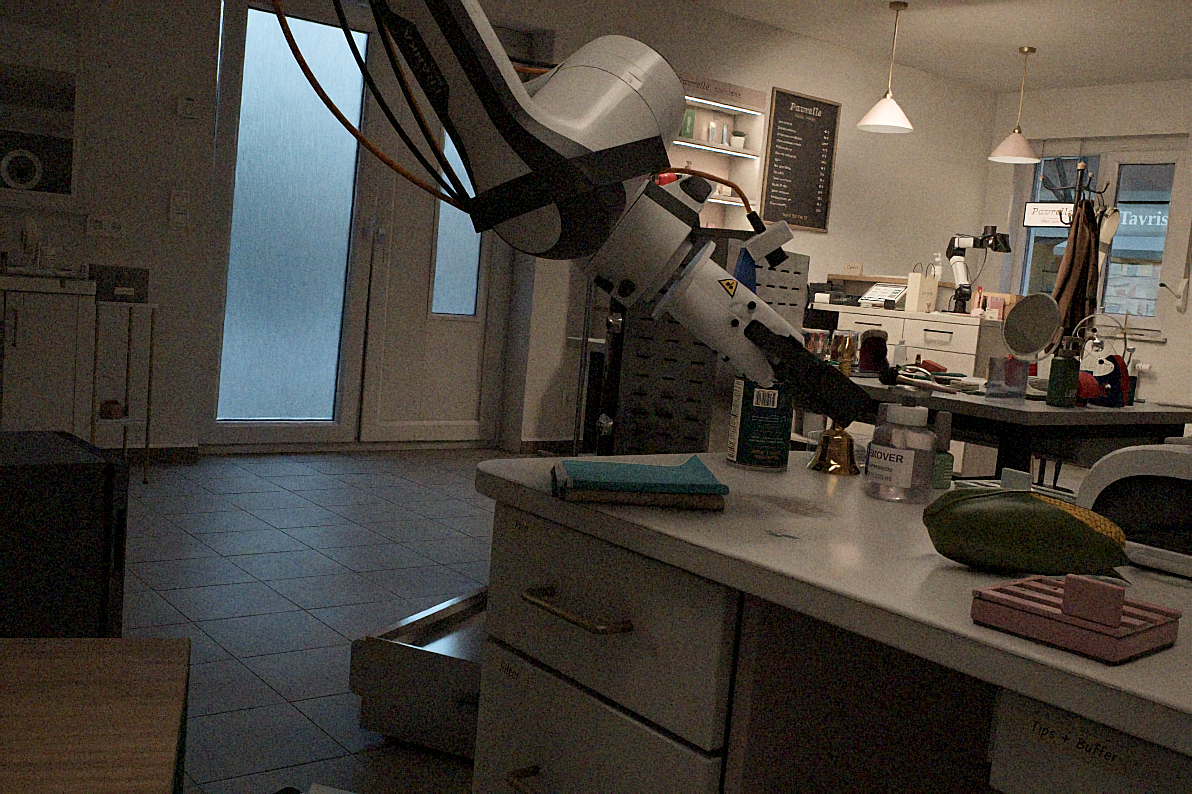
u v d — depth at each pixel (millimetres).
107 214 4732
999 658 678
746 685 887
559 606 991
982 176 8290
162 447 4992
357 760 2233
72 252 4671
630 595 967
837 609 773
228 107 5064
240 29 5029
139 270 4440
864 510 1072
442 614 2547
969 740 1080
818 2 6197
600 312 6274
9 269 4071
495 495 1095
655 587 942
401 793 2108
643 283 877
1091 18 6003
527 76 6094
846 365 1280
